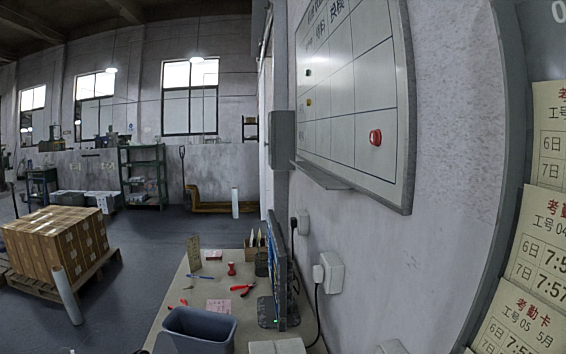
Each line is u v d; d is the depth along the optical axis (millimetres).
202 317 671
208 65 8339
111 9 6612
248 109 8556
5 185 5324
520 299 109
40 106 7508
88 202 4141
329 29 631
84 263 1879
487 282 143
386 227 409
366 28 416
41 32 5465
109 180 4765
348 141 555
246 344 697
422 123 305
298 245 1260
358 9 436
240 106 8512
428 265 283
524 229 121
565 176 93
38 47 6829
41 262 1476
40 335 1007
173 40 7897
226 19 8020
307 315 858
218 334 664
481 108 197
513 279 124
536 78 115
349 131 547
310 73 880
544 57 103
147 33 7716
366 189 463
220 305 908
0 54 5491
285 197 1596
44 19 5404
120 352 1178
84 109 7882
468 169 222
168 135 8478
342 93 576
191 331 678
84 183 4687
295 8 1164
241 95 8172
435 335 238
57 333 1111
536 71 114
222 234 3552
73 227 1797
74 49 7308
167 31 7813
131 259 2561
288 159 1318
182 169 4553
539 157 117
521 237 123
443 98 257
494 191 184
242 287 1041
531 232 114
